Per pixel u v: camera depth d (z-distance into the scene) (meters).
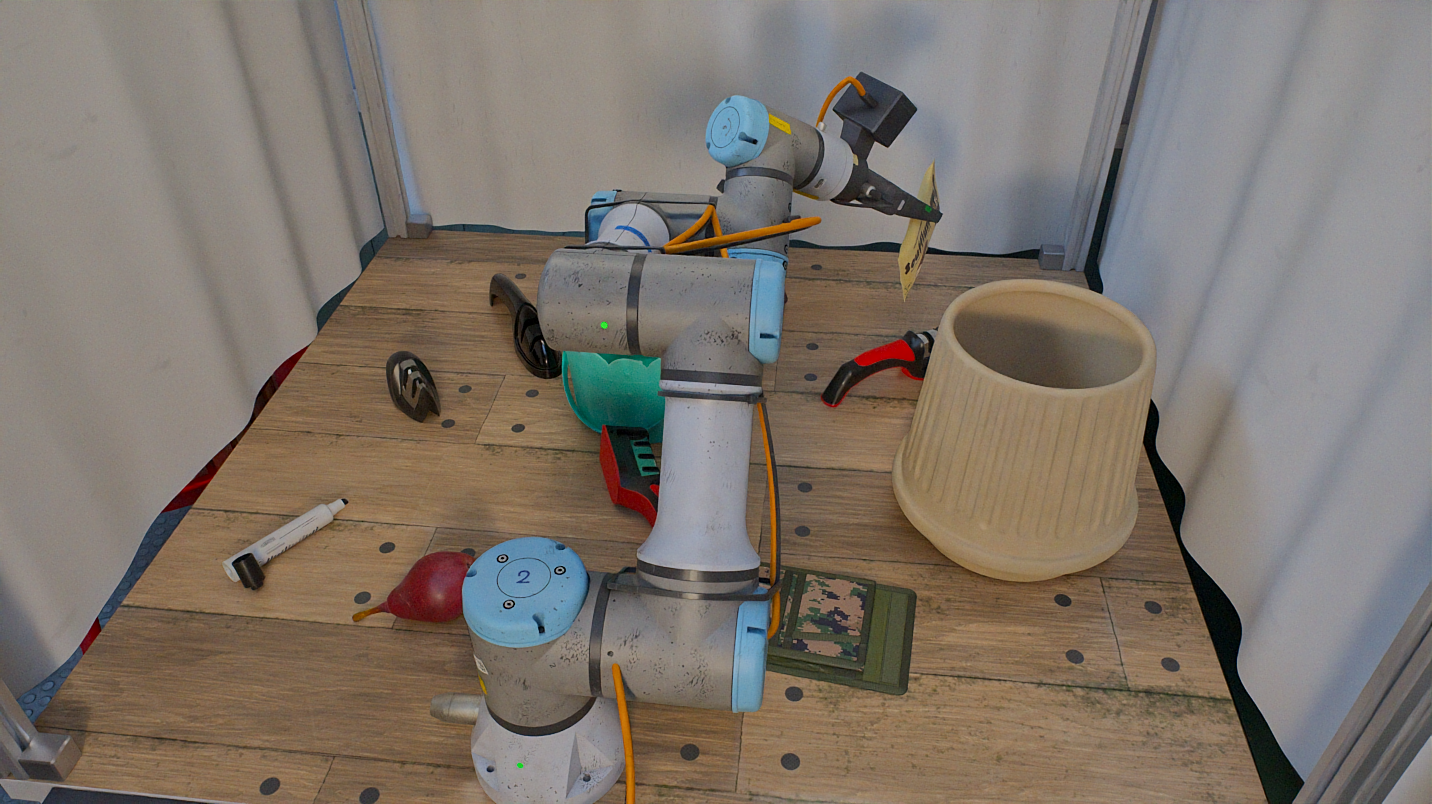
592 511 1.076
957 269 1.463
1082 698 0.889
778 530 0.768
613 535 1.049
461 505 1.085
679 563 0.705
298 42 1.257
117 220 0.970
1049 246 1.459
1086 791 0.820
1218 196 1.055
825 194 0.988
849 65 1.357
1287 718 0.838
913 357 1.228
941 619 0.959
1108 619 0.958
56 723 0.875
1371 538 0.724
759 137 0.903
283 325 1.278
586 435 1.175
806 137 0.941
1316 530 0.793
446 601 0.920
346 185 1.455
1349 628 0.751
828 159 0.960
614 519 1.067
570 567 0.736
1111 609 0.968
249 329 1.215
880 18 1.326
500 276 1.346
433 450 1.156
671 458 0.727
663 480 0.734
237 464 1.139
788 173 0.924
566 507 1.081
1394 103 0.720
